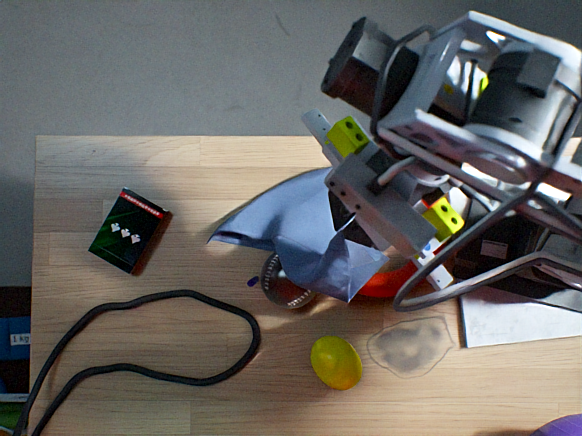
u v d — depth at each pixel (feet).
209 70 5.532
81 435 2.455
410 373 2.457
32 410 2.460
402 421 2.449
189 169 2.495
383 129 1.355
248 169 2.494
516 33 1.183
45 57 5.546
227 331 2.468
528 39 1.176
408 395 2.453
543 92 1.119
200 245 2.483
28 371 5.026
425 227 1.490
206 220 2.487
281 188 2.437
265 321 2.469
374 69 1.343
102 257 2.421
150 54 5.542
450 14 5.540
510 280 2.402
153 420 2.456
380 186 1.427
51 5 5.565
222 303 2.447
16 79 5.540
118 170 2.497
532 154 1.141
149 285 2.477
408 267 2.395
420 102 1.259
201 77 5.530
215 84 5.527
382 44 1.338
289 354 2.463
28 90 5.535
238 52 5.538
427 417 2.449
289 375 2.459
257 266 2.478
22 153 5.512
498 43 1.253
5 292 5.053
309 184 2.410
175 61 5.538
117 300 2.476
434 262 1.466
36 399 2.462
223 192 2.491
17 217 5.489
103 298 2.476
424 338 2.460
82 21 5.558
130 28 5.552
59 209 2.492
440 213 1.694
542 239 1.986
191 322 2.470
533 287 2.400
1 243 5.481
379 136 1.367
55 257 2.484
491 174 1.267
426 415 2.450
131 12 5.558
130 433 2.454
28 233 5.483
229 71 5.531
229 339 2.467
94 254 2.423
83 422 2.457
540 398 2.450
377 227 1.519
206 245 2.483
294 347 2.464
